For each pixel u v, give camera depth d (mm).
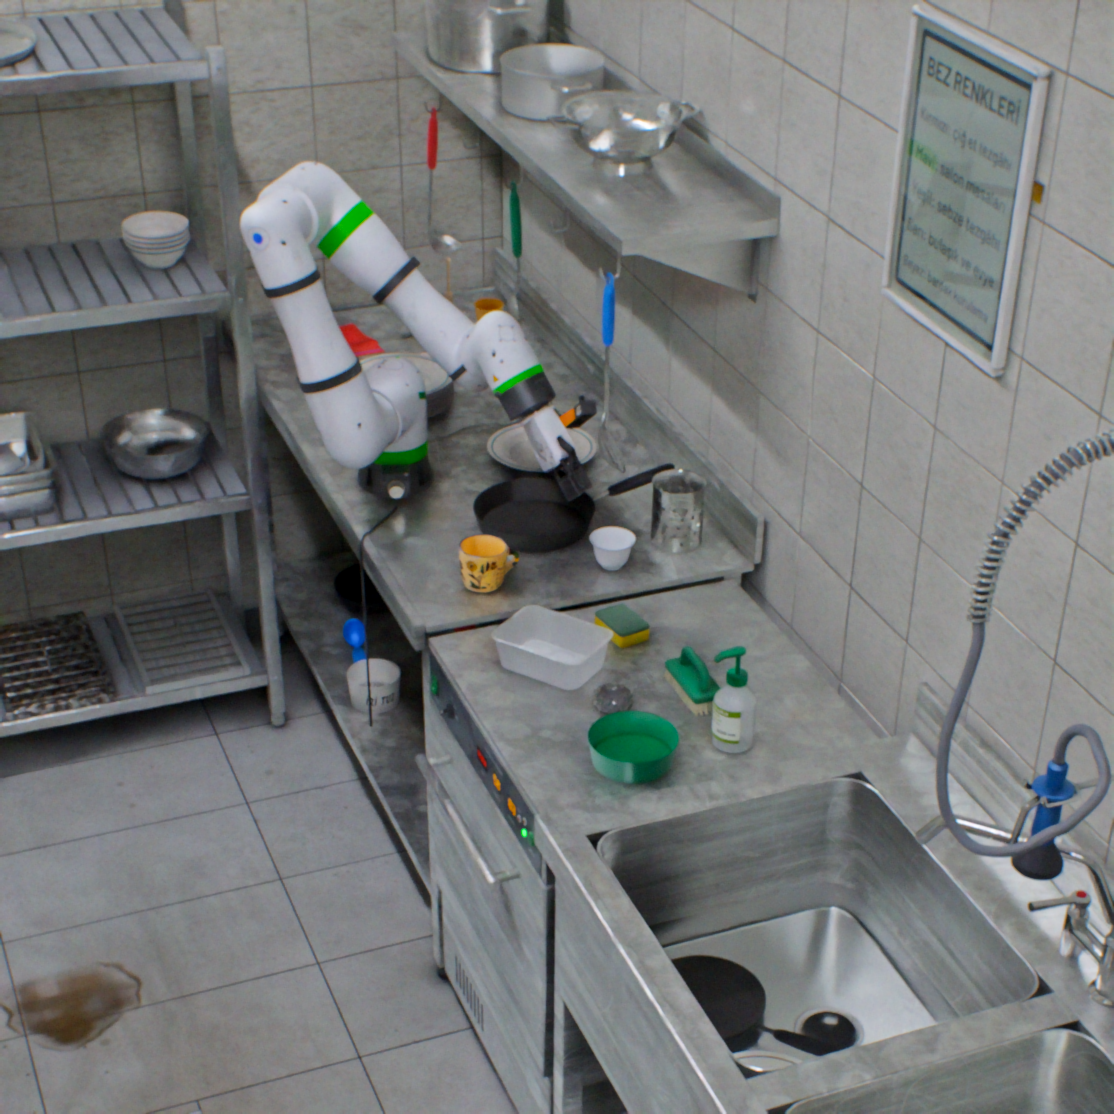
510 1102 3854
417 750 4418
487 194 4774
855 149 3178
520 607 3662
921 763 3284
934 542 3204
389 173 4651
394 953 4202
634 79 3924
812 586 3654
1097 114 2585
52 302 4154
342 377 3702
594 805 3170
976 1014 2792
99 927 4251
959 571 3150
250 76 4406
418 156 4656
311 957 4186
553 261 4559
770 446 3696
